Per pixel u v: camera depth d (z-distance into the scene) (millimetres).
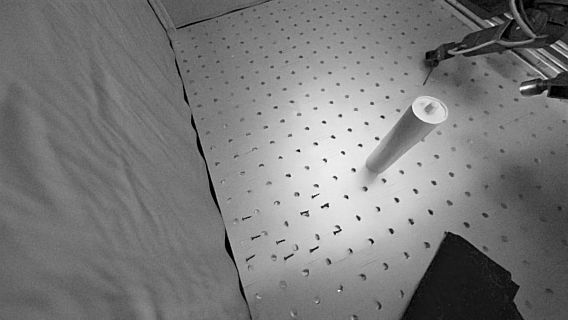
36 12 179
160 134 329
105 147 198
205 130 559
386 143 386
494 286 360
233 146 534
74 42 213
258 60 659
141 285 171
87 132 184
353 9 741
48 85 164
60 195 135
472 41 497
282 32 709
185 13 723
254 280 408
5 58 139
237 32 721
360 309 380
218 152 529
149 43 476
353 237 431
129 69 322
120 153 217
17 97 137
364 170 490
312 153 515
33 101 147
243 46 690
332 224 443
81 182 154
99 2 308
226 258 401
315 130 542
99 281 141
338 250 422
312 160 507
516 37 411
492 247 411
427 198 456
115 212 174
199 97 608
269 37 702
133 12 448
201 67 659
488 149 496
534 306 369
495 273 375
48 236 123
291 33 705
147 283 179
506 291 360
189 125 521
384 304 381
